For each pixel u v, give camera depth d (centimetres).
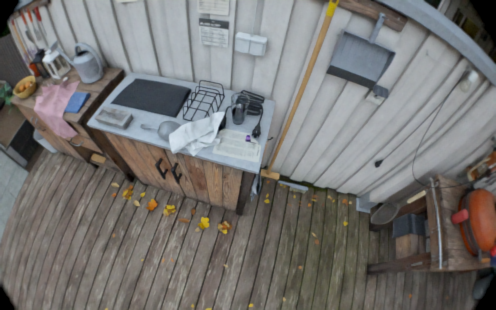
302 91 93.0
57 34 96.5
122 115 96.1
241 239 154.3
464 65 54.8
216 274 138.5
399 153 120.3
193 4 76.8
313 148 139.2
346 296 134.2
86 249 132.2
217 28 83.2
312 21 72.5
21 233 121.9
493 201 62.4
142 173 138.3
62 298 104.8
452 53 55.9
